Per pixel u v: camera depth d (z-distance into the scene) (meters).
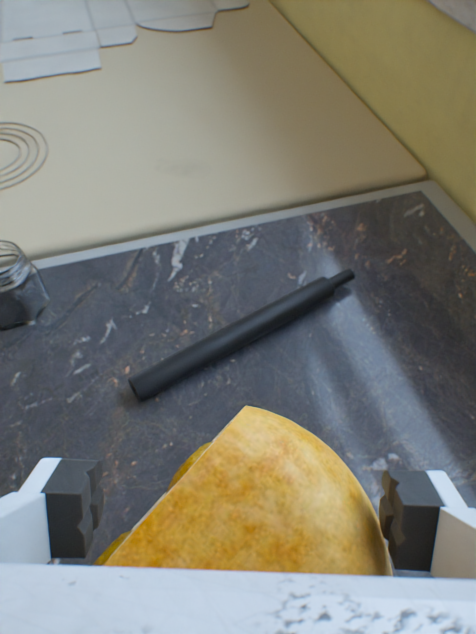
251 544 0.120
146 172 0.648
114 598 0.081
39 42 0.903
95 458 0.400
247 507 0.122
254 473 0.124
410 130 0.668
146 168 0.654
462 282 0.511
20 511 0.115
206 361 0.439
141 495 0.380
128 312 0.496
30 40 0.910
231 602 0.081
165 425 0.417
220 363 0.455
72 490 0.122
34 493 0.120
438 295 0.501
